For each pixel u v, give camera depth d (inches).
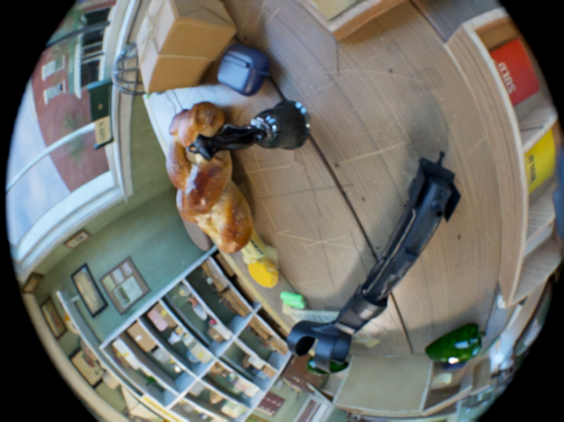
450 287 5.23
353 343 10.84
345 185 6.48
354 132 5.50
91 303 28.08
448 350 4.44
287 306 12.71
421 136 4.31
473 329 3.83
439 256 5.24
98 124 16.90
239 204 8.53
